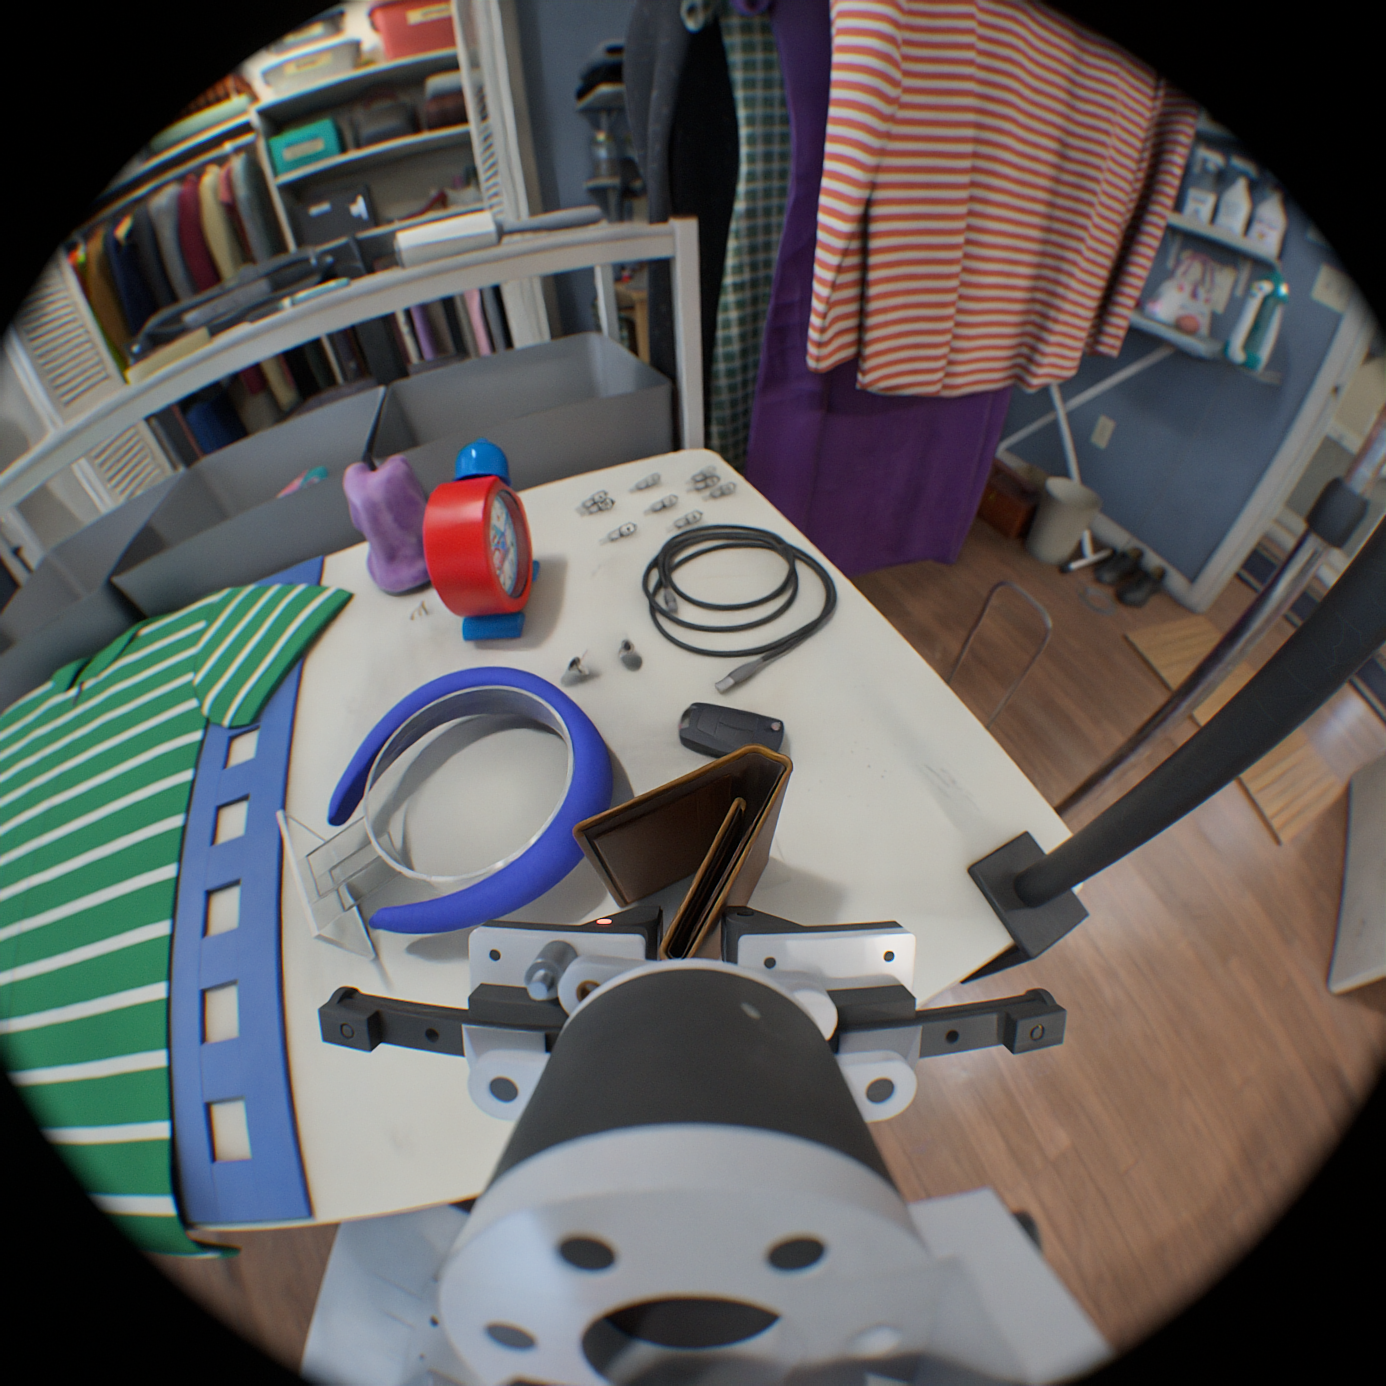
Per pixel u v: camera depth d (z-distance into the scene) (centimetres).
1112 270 43.0
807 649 37.9
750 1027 6.5
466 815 30.3
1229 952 77.5
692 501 51.9
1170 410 126.0
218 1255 13.5
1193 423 120.2
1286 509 167.0
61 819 28.3
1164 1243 45.6
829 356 40.7
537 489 55.6
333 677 38.4
